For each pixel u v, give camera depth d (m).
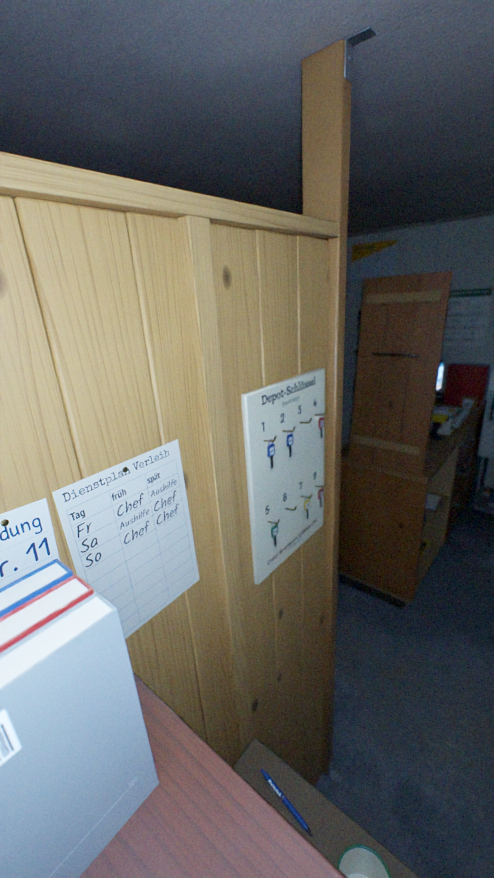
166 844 0.326
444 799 1.486
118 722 0.312
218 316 0.653
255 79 0.868
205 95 0.923
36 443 0.461
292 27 0.706
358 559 2.441
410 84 0.931
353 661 2.062
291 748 1.276
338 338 0.949
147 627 0.660
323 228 0.808
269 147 1.271
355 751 1.659
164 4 0.633
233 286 0.668
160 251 0.543
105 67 0.790
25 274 0.419
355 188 1.850
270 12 0.666
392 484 2.122
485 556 2.789
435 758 1.617
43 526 0.486
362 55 0.804
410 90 0.960
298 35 0.729
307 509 0.971
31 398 0.447
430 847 1.362
